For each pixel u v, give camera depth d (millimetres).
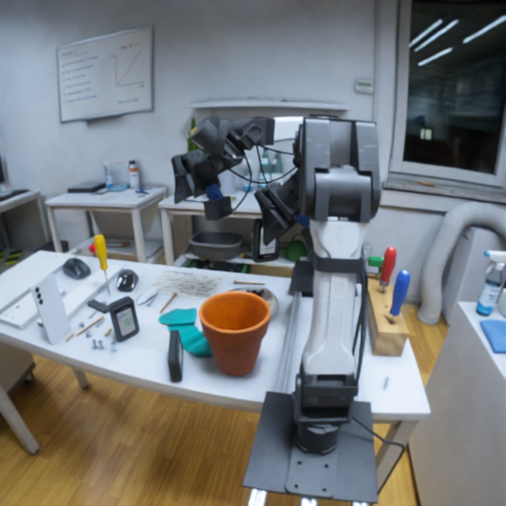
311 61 1755
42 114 2206
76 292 864
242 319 667
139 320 783
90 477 1003
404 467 1067
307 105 1668
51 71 2042
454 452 751
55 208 2012
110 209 1923
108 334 722
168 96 1999
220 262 2429
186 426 1305
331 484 365
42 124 2243
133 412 1350
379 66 1682
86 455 1091
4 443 1081
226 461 1145
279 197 661
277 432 465
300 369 430
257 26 1717
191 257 2169
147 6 1750
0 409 928
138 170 2256
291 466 396
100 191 2204
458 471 709
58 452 1080
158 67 1924
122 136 2171
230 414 1384
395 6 1505
